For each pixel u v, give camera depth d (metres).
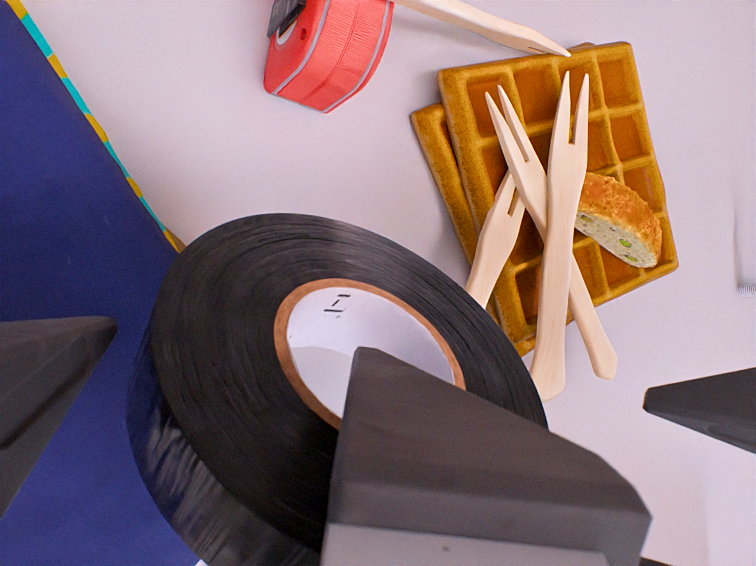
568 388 0.422
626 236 0.372
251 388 0.097
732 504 0.509
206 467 0.084
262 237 0.124
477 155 0.349
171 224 0.297
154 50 0.295
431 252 0.370
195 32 0.304
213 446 0.086
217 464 0.085
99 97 0.282
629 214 0.367
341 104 0.343
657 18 0.477
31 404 0.084
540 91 0.380
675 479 0.475
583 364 0.429
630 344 0.453
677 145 0.485
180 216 0.299
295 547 0.083
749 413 0.104
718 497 0.500
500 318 0.366
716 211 0.508
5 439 0.079
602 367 0.385
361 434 0.058
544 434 0.065
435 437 0.060
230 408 0.092
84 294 0.250
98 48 0.283
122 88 0.287
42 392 0.087
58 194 0.243
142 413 0.096
